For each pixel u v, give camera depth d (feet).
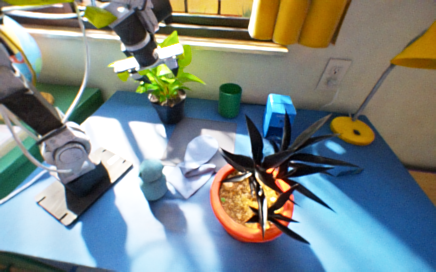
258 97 2.402
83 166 1.323
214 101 2.419
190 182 1.512
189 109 2.273
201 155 1.723
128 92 2.520
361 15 1.674
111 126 2.003
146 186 1.286
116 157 1.655
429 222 1.340
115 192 1.441
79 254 1.134
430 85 2.008
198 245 1.189
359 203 1.432
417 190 1.532
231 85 2.152
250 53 1.942
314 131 0.763
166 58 1.373
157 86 1.854
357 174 1.632
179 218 1.310
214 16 2.098
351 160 1.749
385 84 2.066
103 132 1.930
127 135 1.908
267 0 1.410
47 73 2.600
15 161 1.647
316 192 1.491
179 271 1.087
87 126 1.991
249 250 1.176
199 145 1.814
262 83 2.260
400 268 1.129
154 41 1.231
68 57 2.380
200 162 1.631
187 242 1.200
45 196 1.373
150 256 1.137
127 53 1.262
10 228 1.230
